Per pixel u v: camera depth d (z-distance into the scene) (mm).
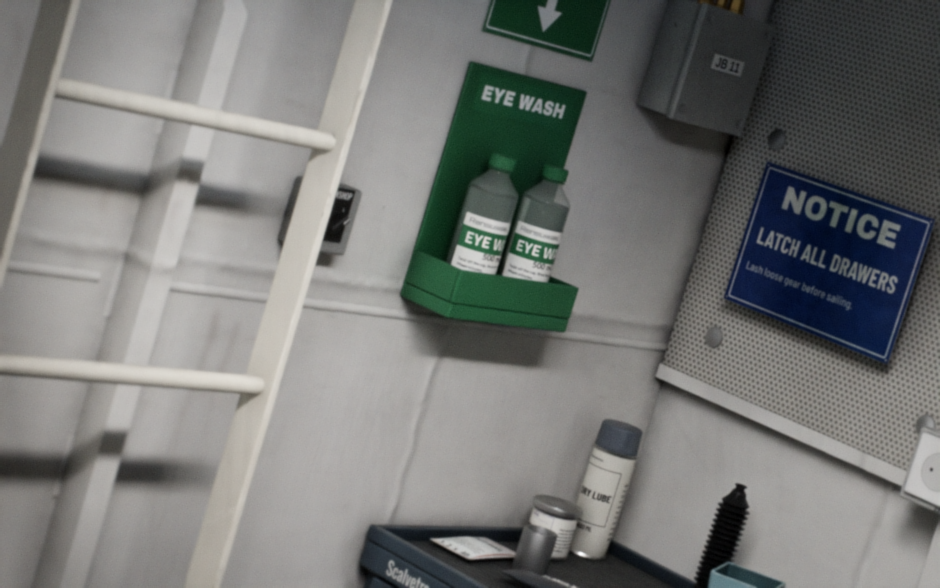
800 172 3096
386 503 2933
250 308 2648
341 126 2426
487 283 2804
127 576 2636
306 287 2446
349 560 2915
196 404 2632
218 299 2606
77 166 2399
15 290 2389
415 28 2704
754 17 3190
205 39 2433
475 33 2783
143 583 2659
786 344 3134
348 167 2694
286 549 2821
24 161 2129
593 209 3059
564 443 3173
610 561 3176
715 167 3232
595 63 2968
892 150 3054
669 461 3282
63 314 2447
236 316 2635
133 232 2479
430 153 2790
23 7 2287
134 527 2620
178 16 2436
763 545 3162
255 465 2473
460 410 2985
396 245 2797
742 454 3200
